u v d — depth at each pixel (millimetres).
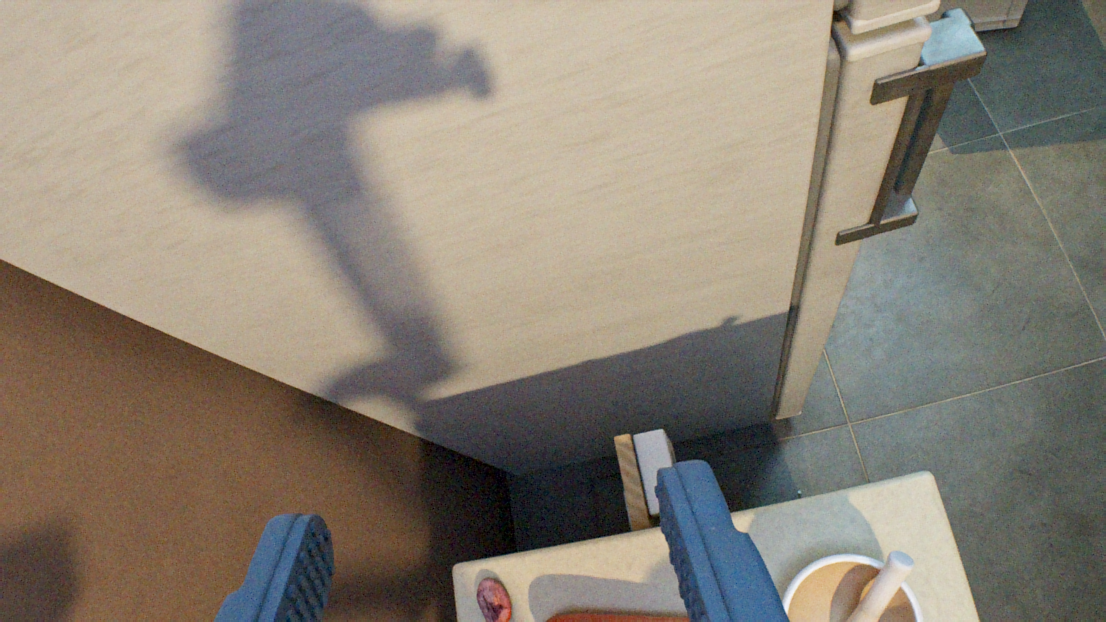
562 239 536
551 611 540
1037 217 1371
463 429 1050
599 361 838
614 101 393
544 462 1406
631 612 520
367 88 353
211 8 289
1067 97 1435
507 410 986
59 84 309
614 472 1490
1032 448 1224
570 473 1522
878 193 550
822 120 453
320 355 684
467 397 895
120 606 501
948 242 1422
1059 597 1114
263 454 737
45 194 383
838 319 1447
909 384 1349
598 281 620
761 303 735
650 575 525
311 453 828
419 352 717
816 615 464
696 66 375
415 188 443
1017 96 1480
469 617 560
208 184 405
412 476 1085
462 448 1171
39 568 442
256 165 396
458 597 570
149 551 547
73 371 521
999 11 1506
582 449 1339
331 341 655
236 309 563
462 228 498
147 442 580
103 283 489
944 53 393
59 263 454
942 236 1432
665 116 412
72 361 522
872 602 423
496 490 1468
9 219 397
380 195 444
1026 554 1162
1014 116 1466
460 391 866
